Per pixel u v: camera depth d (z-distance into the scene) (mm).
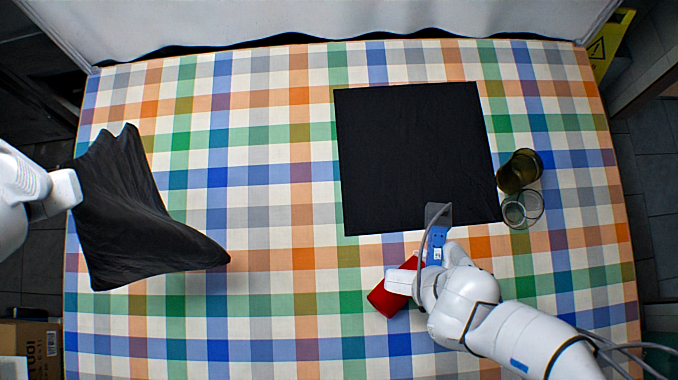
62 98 1458
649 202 1701
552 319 374
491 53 1080
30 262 1696
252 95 1061
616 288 904
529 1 962
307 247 955
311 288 930
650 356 1165
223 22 1008
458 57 1078
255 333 906
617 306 891
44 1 823
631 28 1541
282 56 1089
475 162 998
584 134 1013
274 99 1056
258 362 888
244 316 916
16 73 1162
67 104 1495
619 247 930
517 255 936
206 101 1060
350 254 948
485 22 1026
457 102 1041
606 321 883
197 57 1098
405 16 1023
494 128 1021
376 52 1086
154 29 1030
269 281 936
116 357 891
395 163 1002
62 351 1298
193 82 1077
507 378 861
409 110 1037
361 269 939
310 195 987
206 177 1005
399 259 943
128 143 683
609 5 902
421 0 971
